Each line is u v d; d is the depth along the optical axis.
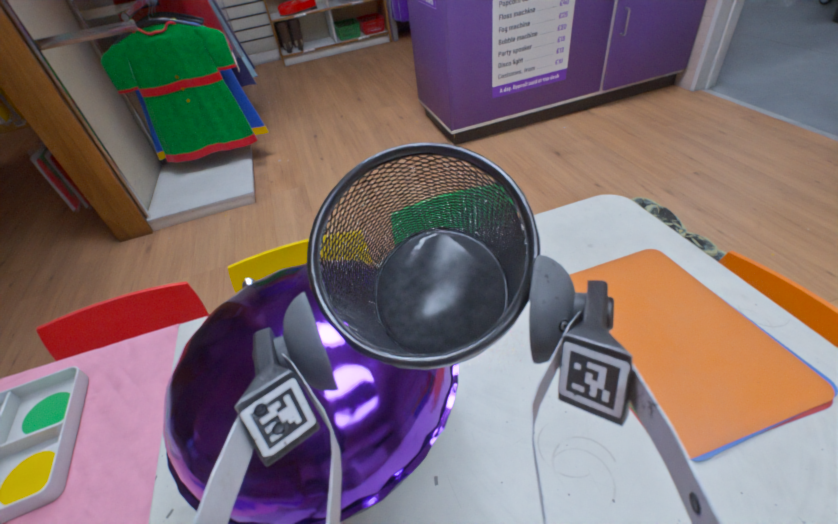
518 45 2.105
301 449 0.364
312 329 0.144
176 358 0.694
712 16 2.248
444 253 0.259
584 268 0.720
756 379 0.529
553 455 0.501
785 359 0.543
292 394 0.130
